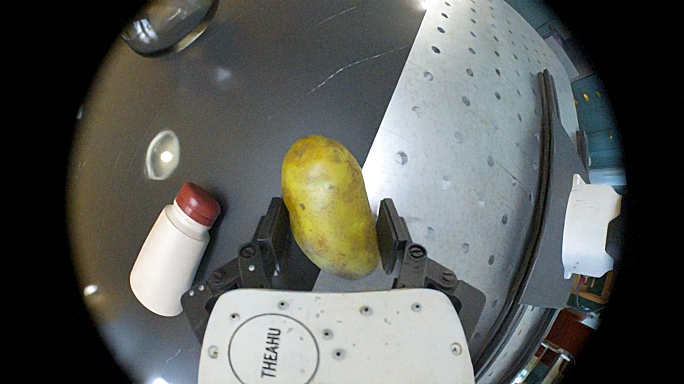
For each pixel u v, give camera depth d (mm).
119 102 122
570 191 177
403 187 174
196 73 143
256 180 155
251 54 151
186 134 145
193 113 145
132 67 121
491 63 191
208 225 127
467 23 188
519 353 220
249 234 155
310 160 114
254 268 84
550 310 211
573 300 1004
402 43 170
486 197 187
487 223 188
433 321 59
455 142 181
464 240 183
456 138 193
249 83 152
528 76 206
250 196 155
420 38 176
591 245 117
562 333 919
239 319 56
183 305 66
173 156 143
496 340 174
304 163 114
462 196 182
